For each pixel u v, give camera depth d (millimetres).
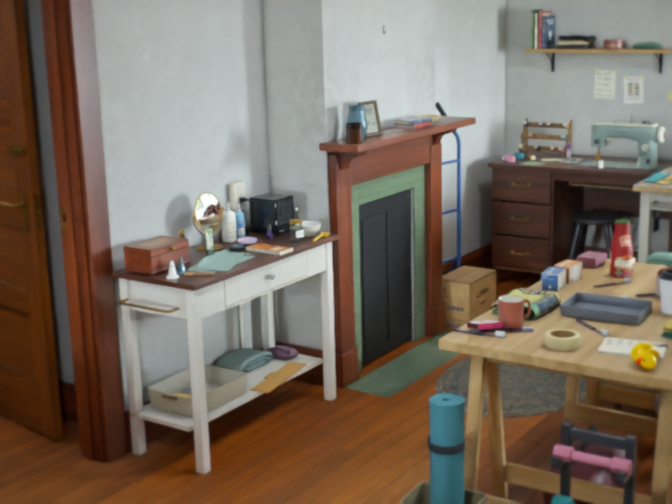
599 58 6486
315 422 4530
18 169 4190
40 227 4200
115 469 4128
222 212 4464
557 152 6604
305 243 4468
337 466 4105
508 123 6913
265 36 4739
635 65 6371
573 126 6669
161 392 4203
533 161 6445
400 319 5414
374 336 5216
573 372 3018
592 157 6536
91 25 3867
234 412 4663
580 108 6619
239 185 4647
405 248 5378
